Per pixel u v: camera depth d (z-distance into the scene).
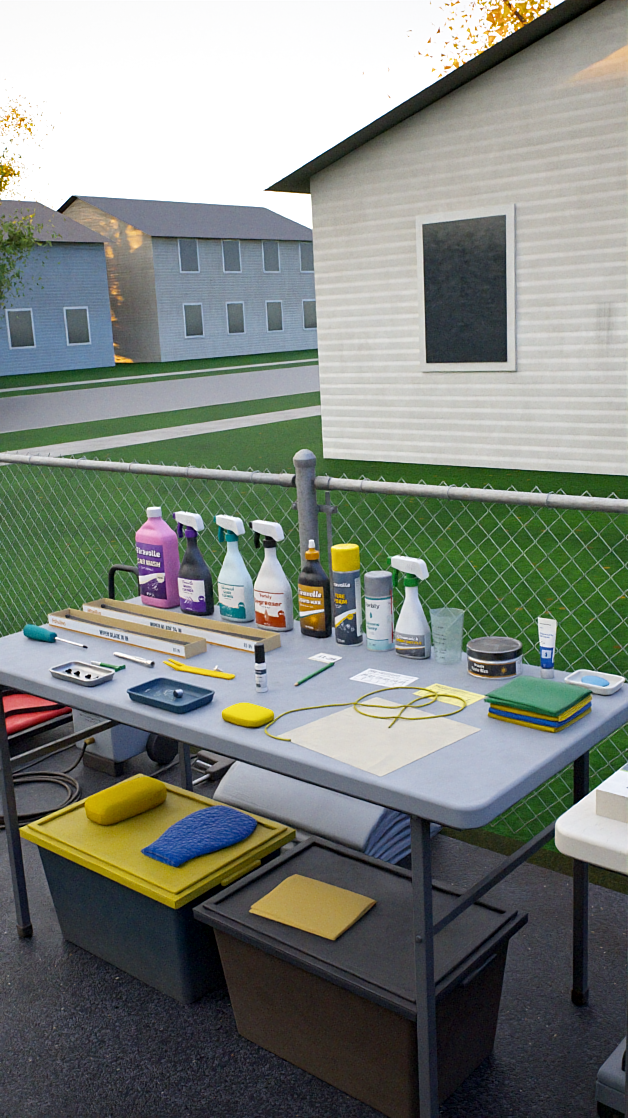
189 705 2.092
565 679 2.115
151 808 2.658
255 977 2.160
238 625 2.568
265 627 2.624
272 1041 2.191
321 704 2.104
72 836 2.544
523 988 2.375
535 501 2.725
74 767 3.618
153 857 2.411
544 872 2.856
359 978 1.938
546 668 2.184
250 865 2.398
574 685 2.007
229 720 2.025
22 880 2.654
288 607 2.594
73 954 2.595
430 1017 1.819
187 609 2.802
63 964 2.556
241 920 2.135
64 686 2.291
